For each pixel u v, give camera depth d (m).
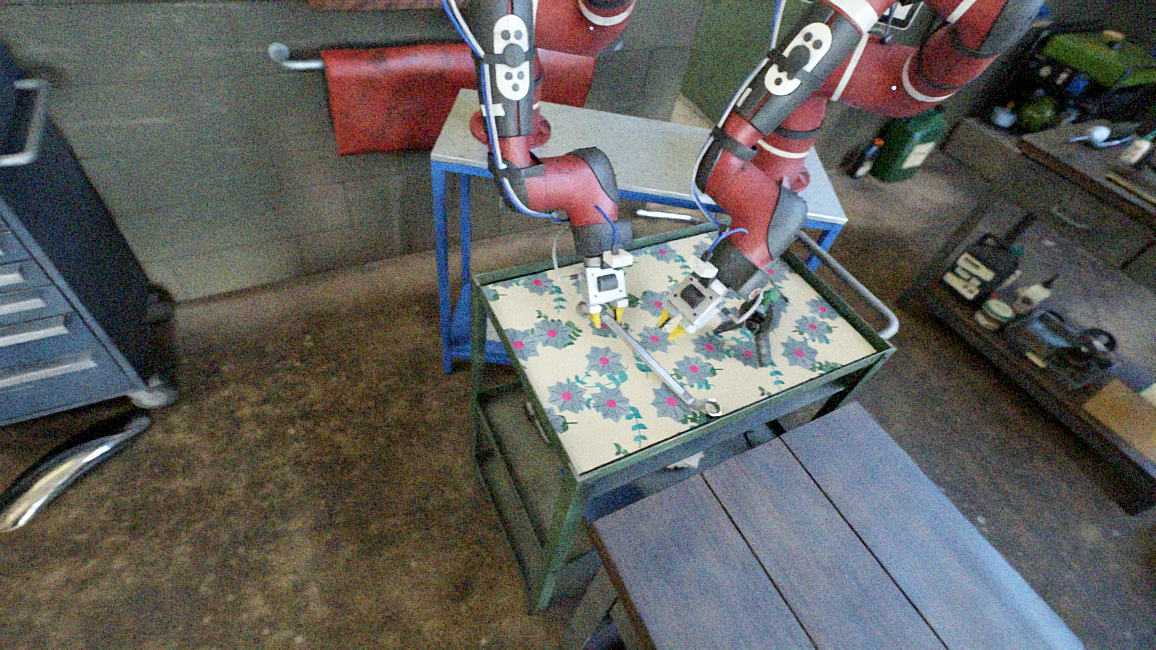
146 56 1.418
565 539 0.955
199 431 1.648
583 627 1.040
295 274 2.104
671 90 2.293
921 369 2.260
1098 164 1.841
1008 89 3.572
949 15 0.751
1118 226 1.755
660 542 0.750
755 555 0.759
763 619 0.702
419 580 1.457
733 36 3.175
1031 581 1.699
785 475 0.849
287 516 1.519
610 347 0.982
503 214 2.365
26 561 1.360
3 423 1.424
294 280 2.107
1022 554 1.757
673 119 3.460
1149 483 1.853
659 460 0.954
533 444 1.279
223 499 1.526
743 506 0.804
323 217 1.983
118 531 1.435
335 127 1.647
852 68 1.081
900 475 0.879
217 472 1.574
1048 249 3.038
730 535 0.771
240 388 1.764
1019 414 2.167
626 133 1.460
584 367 0.943
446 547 1.523
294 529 1.499
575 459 0.823
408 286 2.170
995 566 0.796
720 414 0.916
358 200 1.997
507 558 1.526
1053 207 1.876
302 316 1.996
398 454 1.688
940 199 3.248
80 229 1.395
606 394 0.911
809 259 1.436
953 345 2.388
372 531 1.524
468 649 1.366
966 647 0.713
